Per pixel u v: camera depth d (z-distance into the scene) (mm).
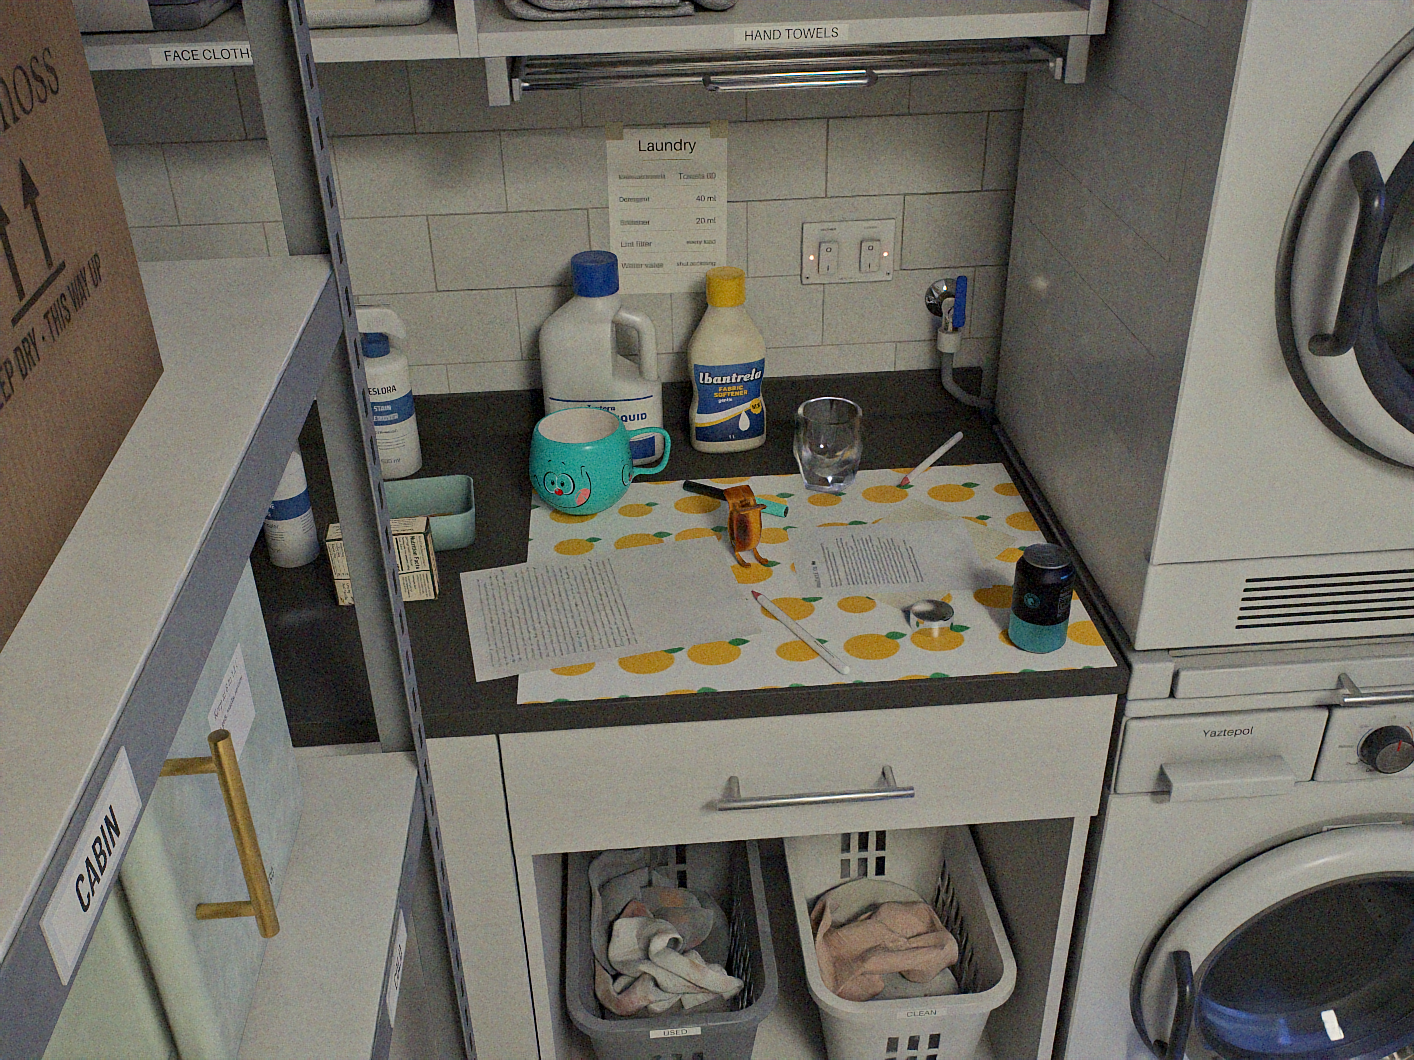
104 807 465
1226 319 1171
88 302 646
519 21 1317
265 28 848
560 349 1649
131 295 707
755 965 1786
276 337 794
